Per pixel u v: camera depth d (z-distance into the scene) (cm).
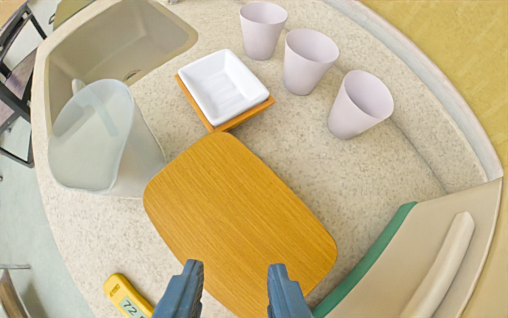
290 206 19.6
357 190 27.3
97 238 21.4
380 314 11.3
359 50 28.6
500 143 16.5
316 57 29.1
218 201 19.1
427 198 27.9
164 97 29.7
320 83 33.2
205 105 24.4
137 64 53.9
